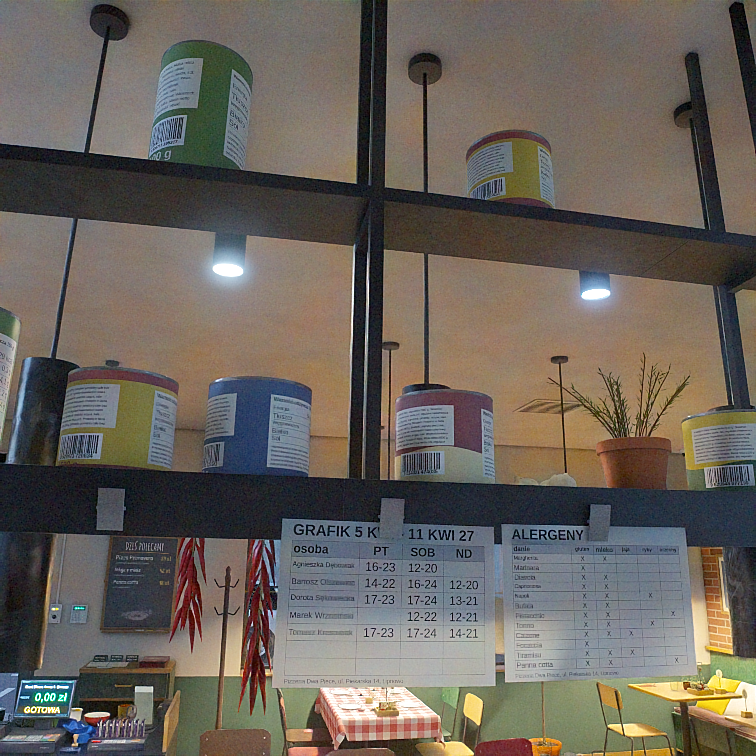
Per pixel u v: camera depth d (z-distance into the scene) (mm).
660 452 1062
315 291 2877
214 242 2435
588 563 939
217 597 5795
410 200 1043
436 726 4726
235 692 5622
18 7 1368
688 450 1143
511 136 1130
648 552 962
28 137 1816
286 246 2460
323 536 876
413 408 994
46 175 972
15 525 804
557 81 1576
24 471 823
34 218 2268
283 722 4676
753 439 1067
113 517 824
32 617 1047
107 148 1867
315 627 844
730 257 1201
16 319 950
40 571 1070
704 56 1480
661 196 2070
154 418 907
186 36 1453
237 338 3520
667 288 2776
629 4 1344
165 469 921
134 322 3297
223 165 1020
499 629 6207
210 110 1026
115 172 964
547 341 3487
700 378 4144
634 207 2140
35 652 1045
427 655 862
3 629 1021
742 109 1653
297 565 859
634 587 944
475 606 892
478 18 1393
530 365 3925
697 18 1373
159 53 1504
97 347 3711
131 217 1095
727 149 1820
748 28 1393
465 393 985
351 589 865
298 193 1016
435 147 1847
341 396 4763
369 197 1029
